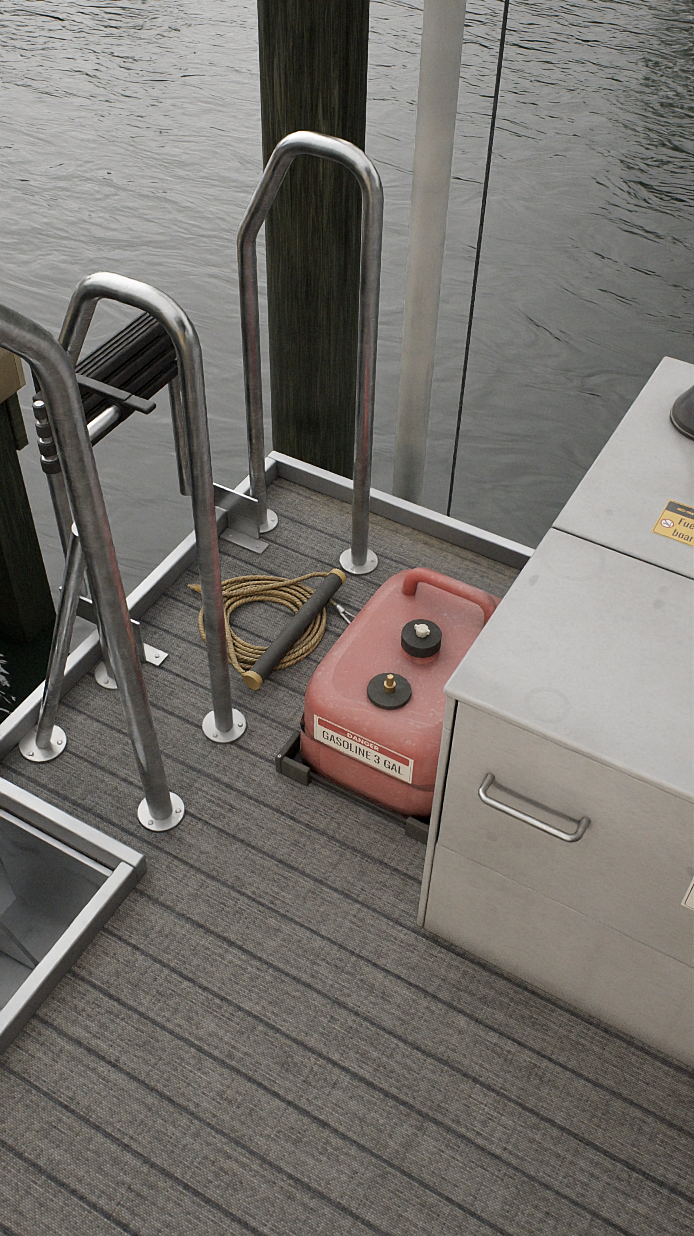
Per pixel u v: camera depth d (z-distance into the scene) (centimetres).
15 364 275.8
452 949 163.8
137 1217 138.7
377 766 171.2
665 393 165.9
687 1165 143.8
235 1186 141.3
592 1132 146.5
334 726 170.2
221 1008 157.1
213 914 167.1
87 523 128.5
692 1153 144.9
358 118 224.2
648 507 148.1
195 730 190.6
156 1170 142.4
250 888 170.1
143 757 164.3
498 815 137.2
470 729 129.0
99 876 173.3
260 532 224.3
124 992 158.5
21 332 105.3
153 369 190.9
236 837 176.2
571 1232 138.3
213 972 160.8
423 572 181.1
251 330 193.2
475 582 216.2
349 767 175.6
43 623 334.1
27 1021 154.9
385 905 168.5
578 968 150.9
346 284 248.9
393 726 167.3
